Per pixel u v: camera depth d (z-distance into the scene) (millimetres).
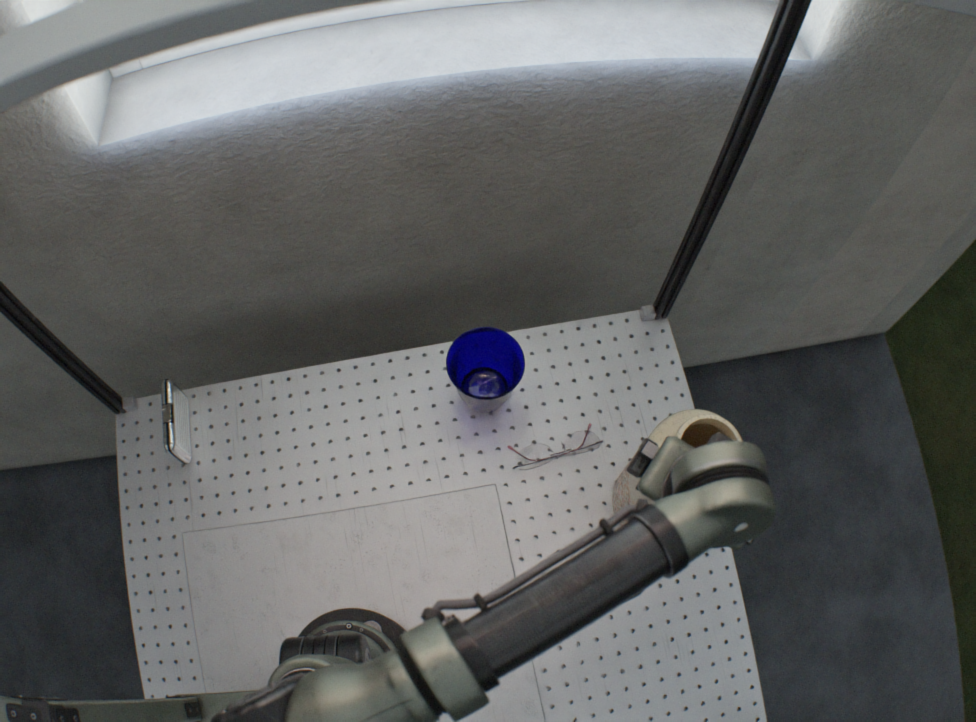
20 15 539
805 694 1542
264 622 919
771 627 1613
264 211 969
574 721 895
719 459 425
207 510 990
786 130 977
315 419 1044
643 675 912
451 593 942
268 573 945
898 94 904
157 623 923
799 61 833
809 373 1866
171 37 219
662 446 550
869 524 1706
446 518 980
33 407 1388
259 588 937
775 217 1213
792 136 992
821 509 1725
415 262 1171
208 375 1413
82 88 709
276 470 1015
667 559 410
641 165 1022
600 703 898
